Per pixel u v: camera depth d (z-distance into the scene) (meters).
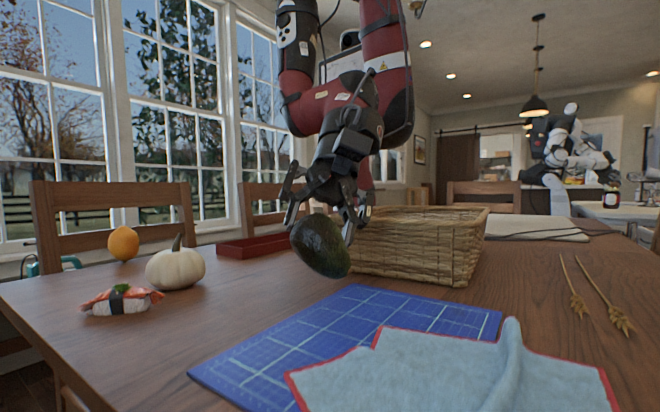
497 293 0.461
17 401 1.351
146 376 0.268
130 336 0.342
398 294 0.456
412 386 0.235
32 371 1.575
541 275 0.550
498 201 3.246
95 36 1.909
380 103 0.704
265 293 0.476
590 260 0.652
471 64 4.604
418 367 0.268
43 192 0.728
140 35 2.121
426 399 0.222
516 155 7.140
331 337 0.328
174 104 2.294
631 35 3.771
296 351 0.301
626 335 0.328
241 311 0.407
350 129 0.402
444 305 0.412
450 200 1.948
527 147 6.364
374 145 0.483
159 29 2.223
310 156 3.586
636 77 5.271
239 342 0.325
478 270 0.588
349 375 0.254
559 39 3.849
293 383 0.249
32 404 1.331
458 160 7.107
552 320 0.367
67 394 0.709
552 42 3.927
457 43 3.918
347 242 0.415
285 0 0.639
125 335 0.345
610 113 5.592
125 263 0.684
